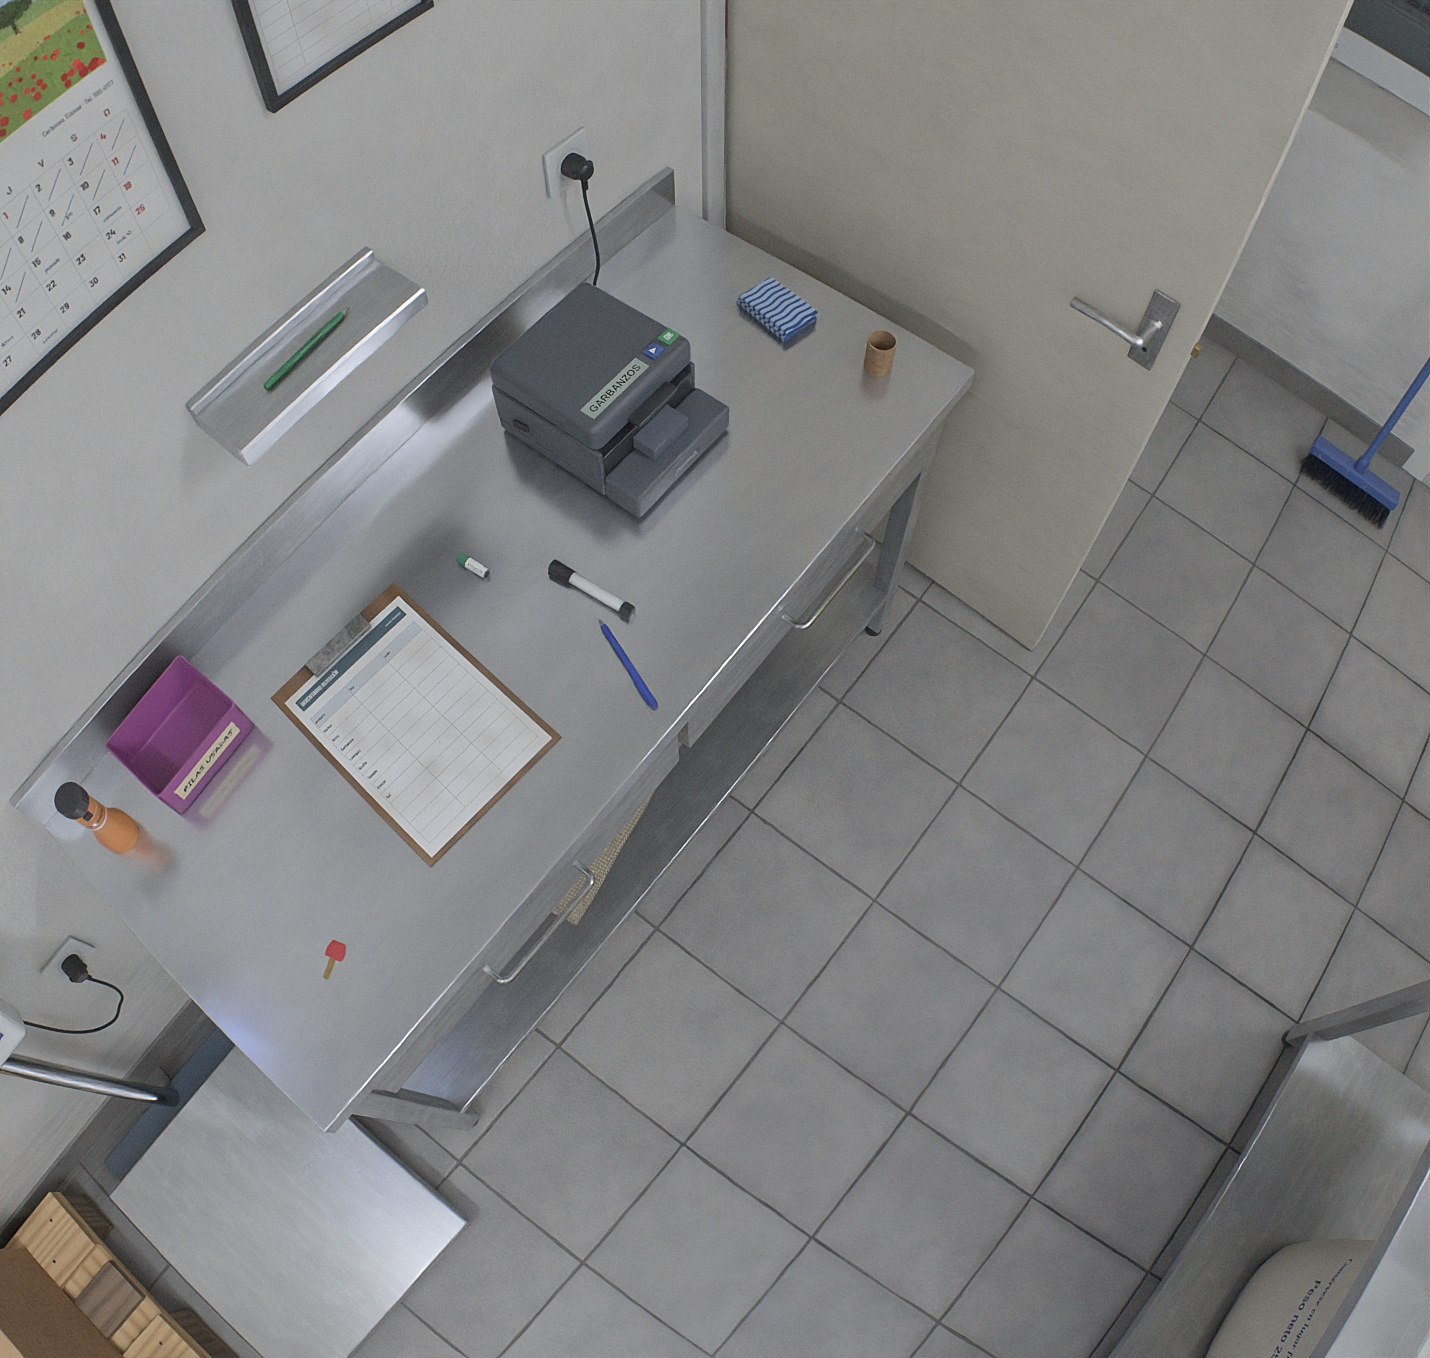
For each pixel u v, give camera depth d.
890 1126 1.988
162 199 0.987
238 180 1.066
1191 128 1.218
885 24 1.416
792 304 1.682
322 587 1.497
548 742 1.399
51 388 1.012
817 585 1.664
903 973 2.117
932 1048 2.052
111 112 0.866
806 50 1.552
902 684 2.378
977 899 2.179
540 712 1.421
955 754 2.311
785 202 1.867
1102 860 2.211
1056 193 1.456
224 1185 1.823
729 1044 2.058
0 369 0.931
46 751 1.300
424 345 1.530
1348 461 2.521
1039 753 2.312
